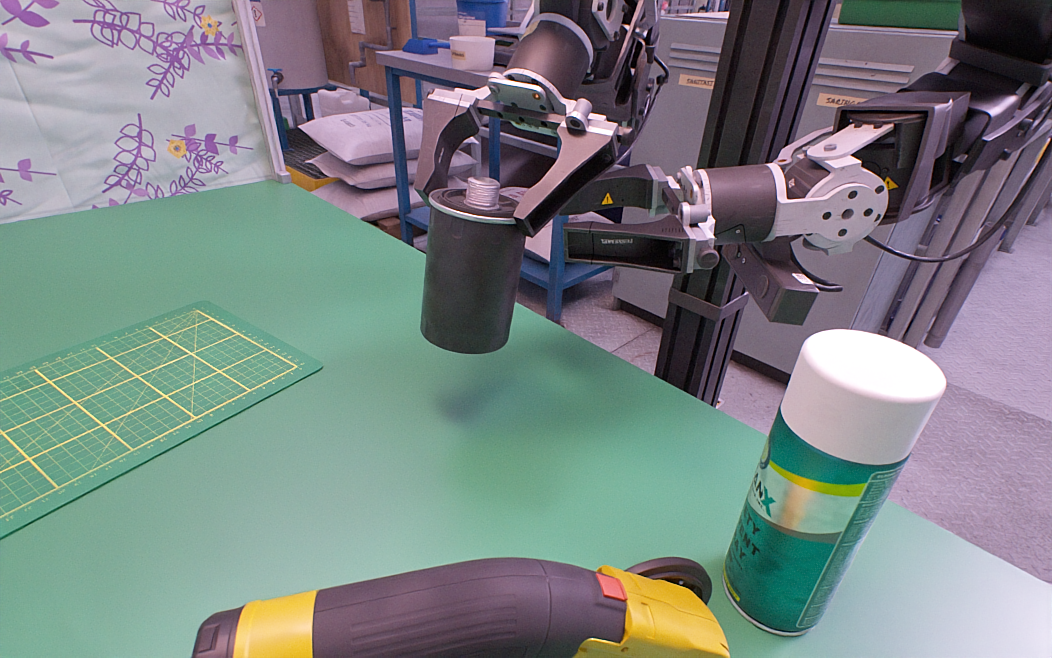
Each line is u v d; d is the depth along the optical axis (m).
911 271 2.376
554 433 0.506
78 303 0.667
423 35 6.441
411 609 0.224
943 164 0.460
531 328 0.657
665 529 0.423
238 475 0.454
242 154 1.024
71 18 0.809
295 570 0.385
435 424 0.511
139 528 0.410
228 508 0.426
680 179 0.438
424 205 2.825
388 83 2.261
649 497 0.448
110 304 0.668
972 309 2.325
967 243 1.739
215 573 0.382
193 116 0.950
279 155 1.048
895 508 0.451
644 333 2.085
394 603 0.225
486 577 0.236
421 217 2.518
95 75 0.849
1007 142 0.472
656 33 0.622
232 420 0.507
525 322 0.668
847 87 1.389
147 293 0.693
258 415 0.514
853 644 0.358
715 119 0.524
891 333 1.916
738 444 0.504
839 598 0.383
